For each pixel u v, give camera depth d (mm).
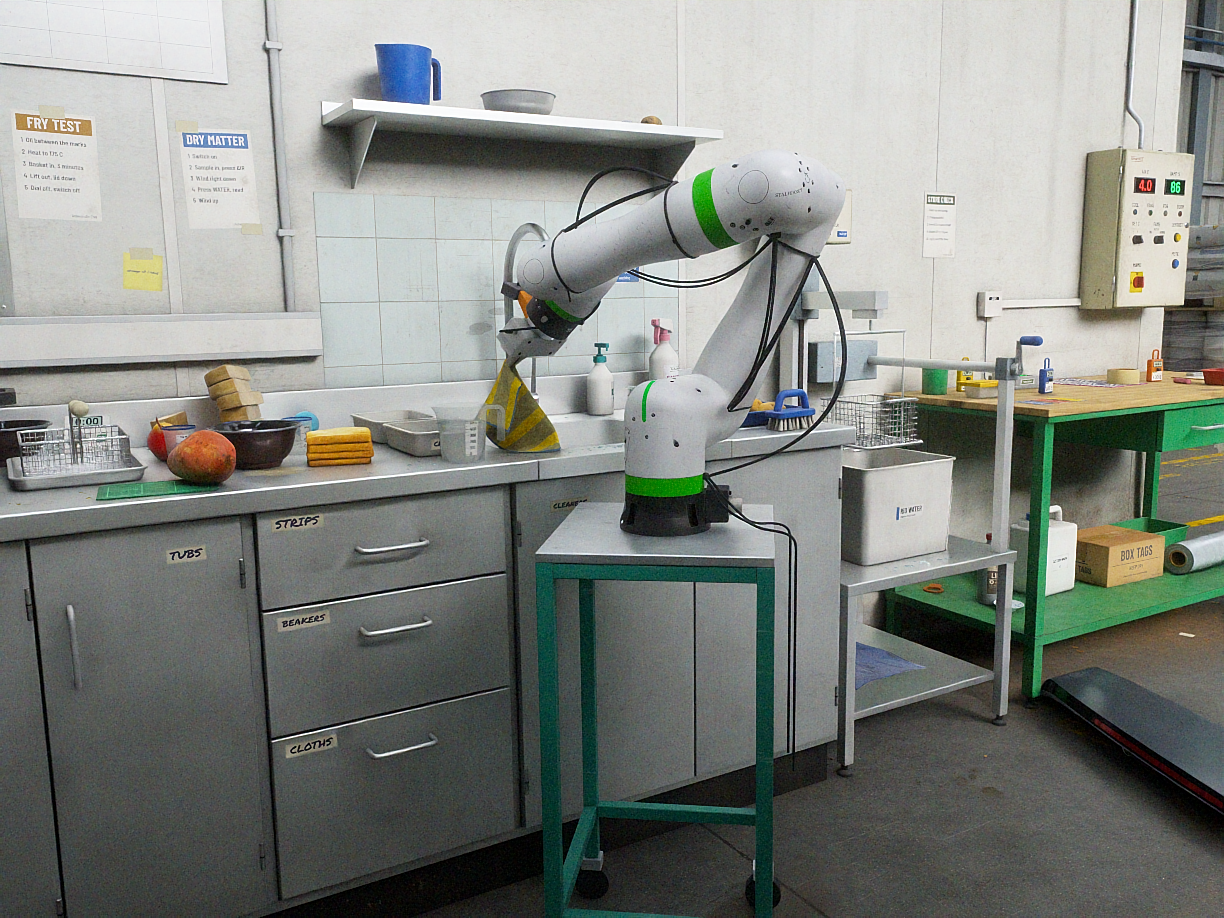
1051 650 3504
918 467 2732
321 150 2367
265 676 1796
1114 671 3306
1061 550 3368
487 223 2594
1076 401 3028
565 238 1753
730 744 2345
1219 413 3316
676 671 2240
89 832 1670
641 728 2211
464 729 1993
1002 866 2199
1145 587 3455
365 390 2457
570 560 1599
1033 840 2301
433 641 1936
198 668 1724
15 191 2075
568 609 2079
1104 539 3536
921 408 3246
